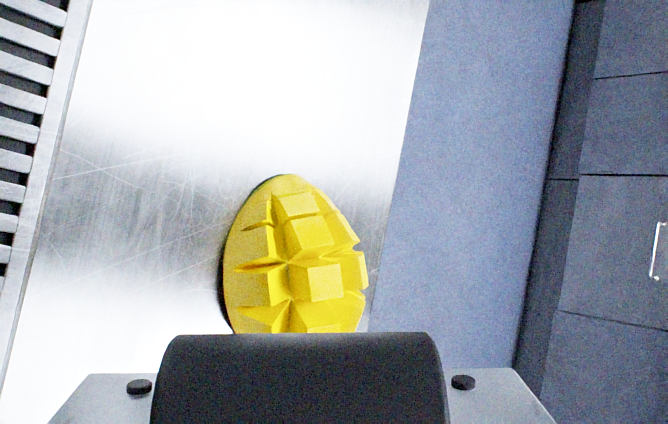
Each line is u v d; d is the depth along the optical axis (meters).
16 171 0.254
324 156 0.404
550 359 2.065
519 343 2.236
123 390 0.157
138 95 0.320
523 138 2.173
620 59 2.098
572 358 2.014
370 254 0.437
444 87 1.877
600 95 2.123
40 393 0.297
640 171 1.978
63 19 0.259
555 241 2.215
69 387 0.306
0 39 0.247
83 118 0.302
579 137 2.229
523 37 2.132
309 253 0.358
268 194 0.363
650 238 1.916
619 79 2.086
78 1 0.262
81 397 0.153
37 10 0.252
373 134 0.431
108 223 0.314
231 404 0.122
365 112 0.425
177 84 0.333
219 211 0.355
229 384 0.125
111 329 0.318
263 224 0.356
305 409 0.123
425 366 0.130
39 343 0.296
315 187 0.386
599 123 2.106
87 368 0.311
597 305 1.990
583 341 1.999
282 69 0.377
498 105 2.063
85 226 0.306
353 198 0.423
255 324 0.352
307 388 0.125
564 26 2.300
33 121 0.257
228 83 0.354
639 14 2.082
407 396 0.125
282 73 0.378
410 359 0.131
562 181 2.241
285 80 0.379
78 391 0.156
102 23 0.305
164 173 0.332
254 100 0.366
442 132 1.885
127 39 0.314
